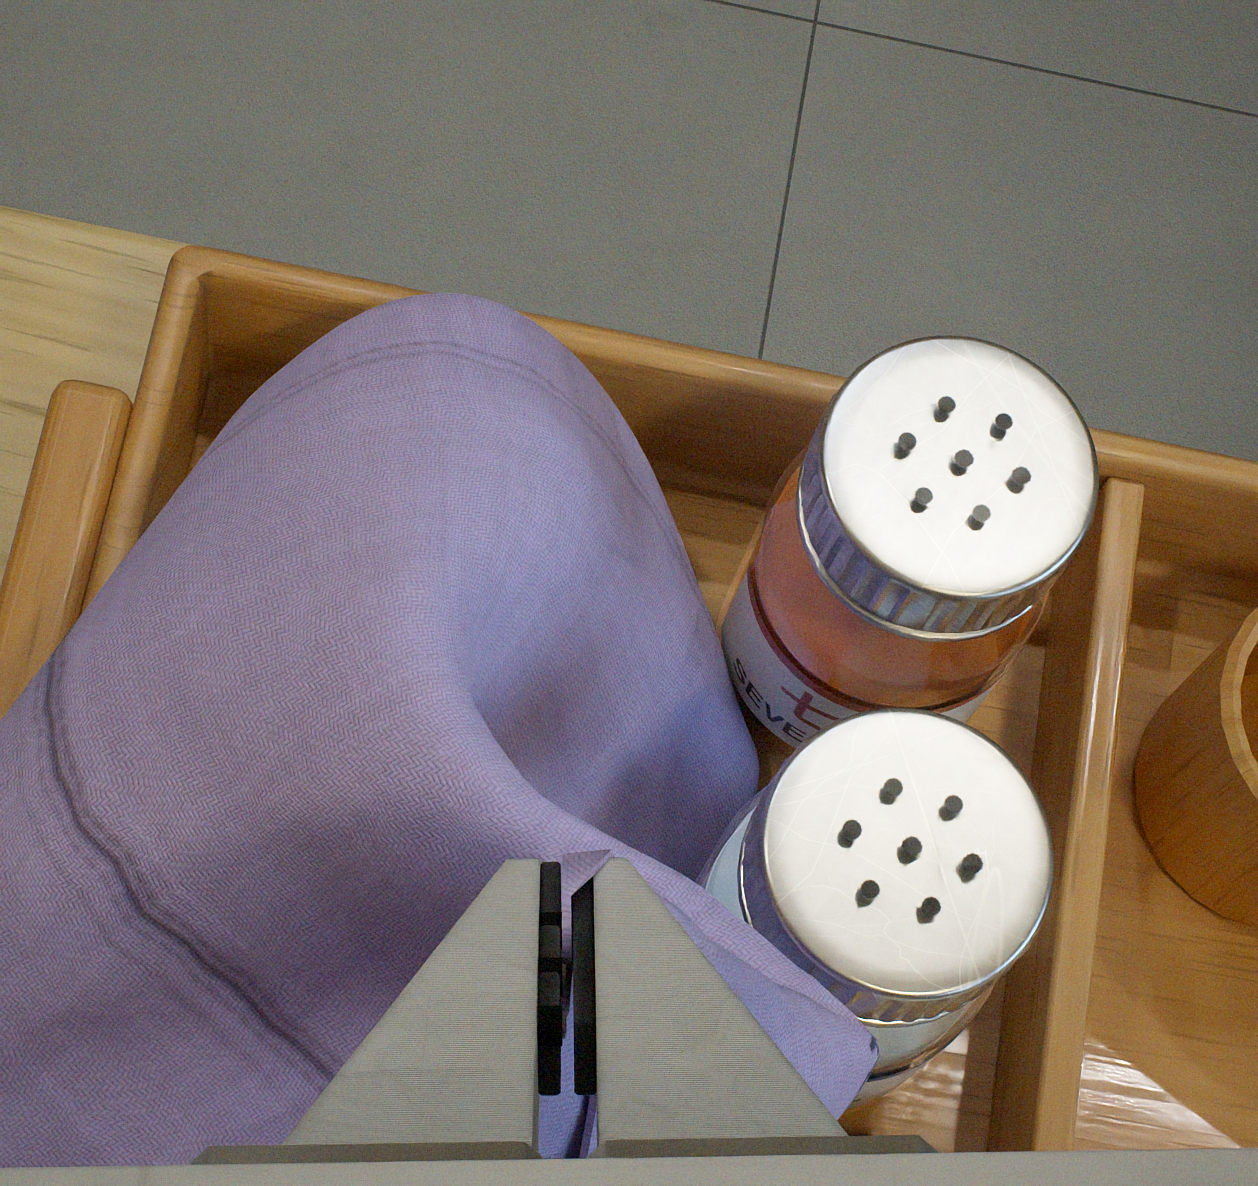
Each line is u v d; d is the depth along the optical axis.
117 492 0.404
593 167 1.289
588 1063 0.251
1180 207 1.321
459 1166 0.192
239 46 1.287
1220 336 1.301
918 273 1.292
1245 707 0.446
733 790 0.423
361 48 1.294
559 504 0.369
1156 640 0.453
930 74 1.328
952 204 1.306
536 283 1.265
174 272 0.416
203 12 1.290
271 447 0.368
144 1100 0.358
